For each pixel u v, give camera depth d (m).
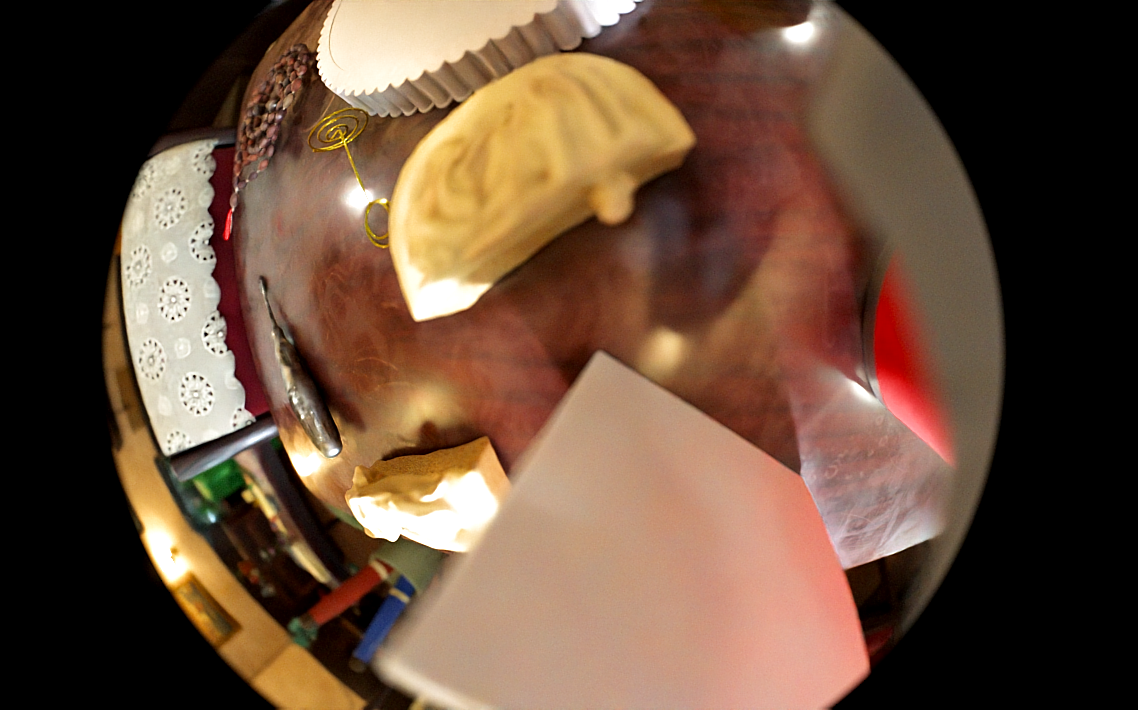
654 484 0.072
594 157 0.066
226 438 0.255
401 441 0.196
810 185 0.086
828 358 0.103
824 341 0.102
